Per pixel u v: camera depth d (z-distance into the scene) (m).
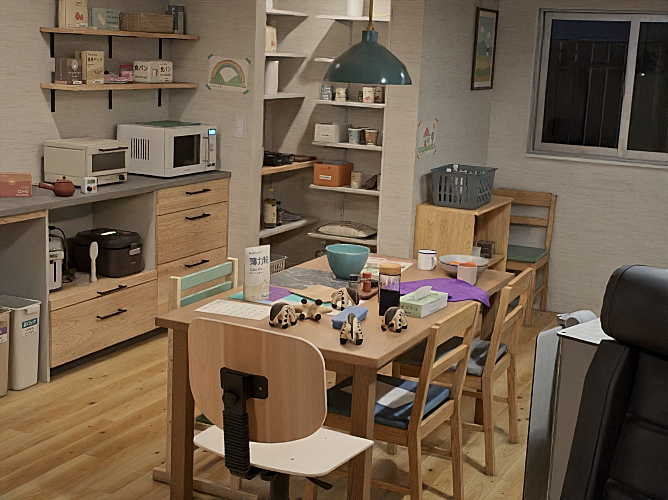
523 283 4.128
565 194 6.522
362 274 4.322
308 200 7.358
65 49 5.324
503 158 6.666
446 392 3.713
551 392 3.114
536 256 6.264
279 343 2.602
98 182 5.201
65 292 4.989
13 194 4.779
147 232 5.521
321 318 3.598
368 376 3.239
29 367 4.788
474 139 6.432
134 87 5.528
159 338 5.673
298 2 7.145
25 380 4.777
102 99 5.640
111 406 4.605
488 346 4.302
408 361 4.103
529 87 6.517
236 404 2.643
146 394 4.779
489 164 6.714
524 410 4.801
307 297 3.851
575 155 6.507
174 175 5.656
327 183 6.940
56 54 5.269
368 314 3.682
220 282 6.147
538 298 6.710
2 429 4.288
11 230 4.828
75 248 5.400
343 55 3.776
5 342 4.626
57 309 4.857
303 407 2.639
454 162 6.145
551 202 6.524
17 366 4.722
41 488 3.753
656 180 6.261
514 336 4.310
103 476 3.876
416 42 5.438
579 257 6.546
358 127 6.949
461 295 4.017
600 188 6.418
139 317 5.448
